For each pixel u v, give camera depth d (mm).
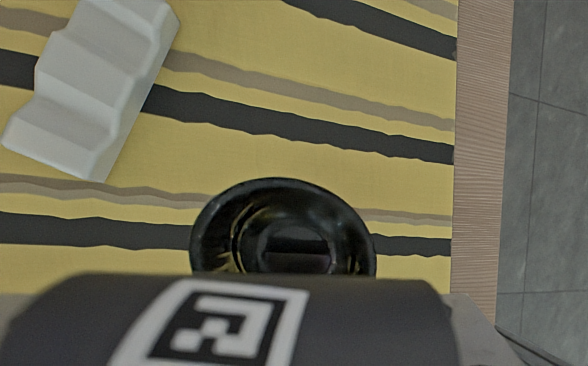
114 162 140
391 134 184
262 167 161
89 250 143
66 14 128
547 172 1076
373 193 187
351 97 172
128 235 147
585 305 1294
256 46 151
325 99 167
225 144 154
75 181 137
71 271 142
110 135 132
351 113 173
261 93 155
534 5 931
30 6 124
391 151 186
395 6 172
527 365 666
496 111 210
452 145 201
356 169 180
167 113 144
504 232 1055
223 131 152
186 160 149
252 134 157
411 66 181
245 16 147
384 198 190
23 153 122
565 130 1070
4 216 132
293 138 164
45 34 127
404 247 202
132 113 135
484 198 220
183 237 154
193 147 149
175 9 139
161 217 150
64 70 121
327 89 166
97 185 140
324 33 161
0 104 126
